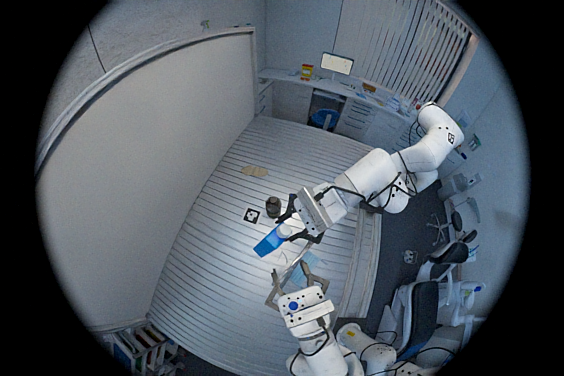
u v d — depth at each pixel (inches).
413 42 32.68
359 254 22.42
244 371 9.03
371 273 20.00
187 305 15.96
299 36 55.97
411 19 22.41
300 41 58.62
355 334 11.29
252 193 30.10
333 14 39.06
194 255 21.88
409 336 15.28
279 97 77.29
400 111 61.75
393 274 44.85
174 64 12.10
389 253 50.90
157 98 12.41
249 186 30.97
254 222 26.72
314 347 5.18
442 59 28.07
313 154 37.04
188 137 21.31
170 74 12.44
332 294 19.48
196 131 22.79
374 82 66.92
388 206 9.57
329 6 35.51
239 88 30.52
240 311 17.45
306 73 69.35
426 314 18.26
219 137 30.77
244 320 16.21
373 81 66.36
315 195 10.02
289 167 34.30
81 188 4.73
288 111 84.24
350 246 24.59
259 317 16.83
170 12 8.42
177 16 10.25
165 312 13.67
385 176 9.09
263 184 31.43
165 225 19.92
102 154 7.15
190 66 14.86
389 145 76.94
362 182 9.68
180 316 14.19
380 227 25.12
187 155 22.48
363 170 9.77
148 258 15.49
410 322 19.39
